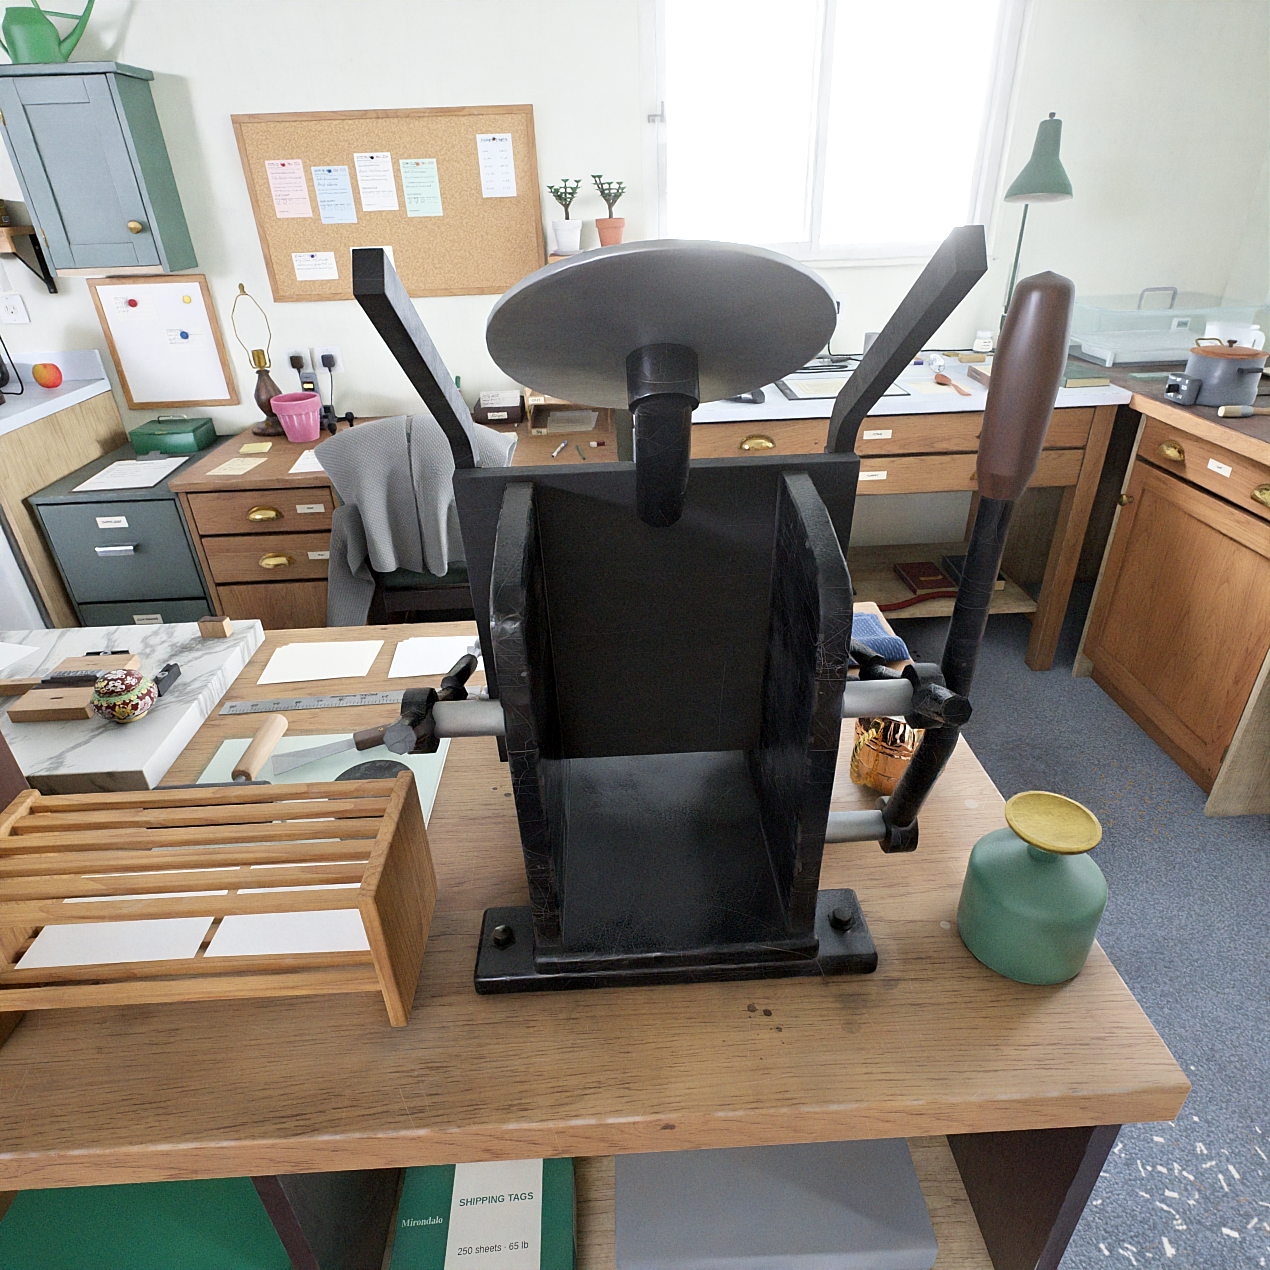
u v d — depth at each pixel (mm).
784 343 442
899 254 2615
